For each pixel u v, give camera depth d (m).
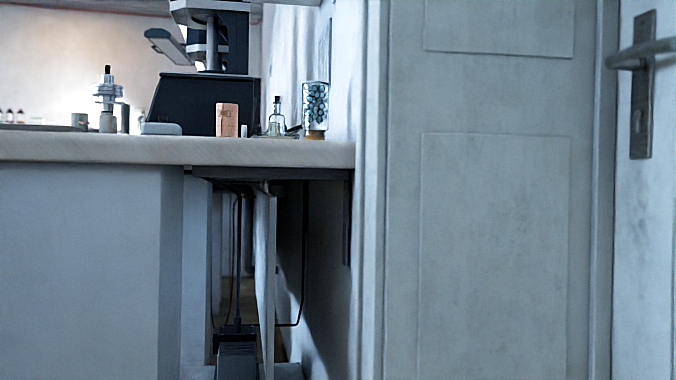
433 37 0.832
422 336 0.836
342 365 1.175
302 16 2.126
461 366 0.847
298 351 2.076
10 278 0.948
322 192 1.514
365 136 0.907
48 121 7.041
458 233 0.843
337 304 1.248
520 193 0.859
